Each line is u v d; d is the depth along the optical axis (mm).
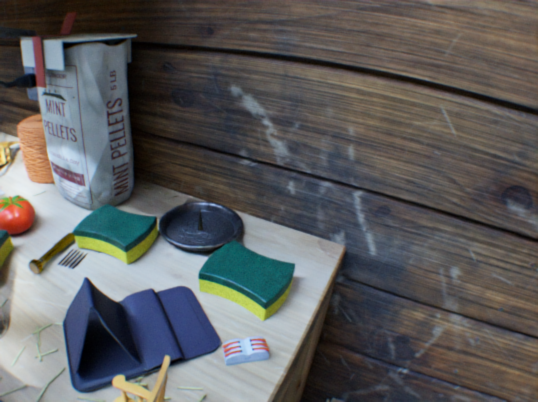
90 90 390
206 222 471
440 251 404
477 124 329
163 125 517
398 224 416
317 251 441
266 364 287
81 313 254
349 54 362
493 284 386
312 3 355
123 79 426
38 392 232
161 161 548
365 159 403
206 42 430
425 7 306
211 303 347
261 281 343
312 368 592
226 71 435
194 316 324
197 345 295
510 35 280
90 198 458
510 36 280
